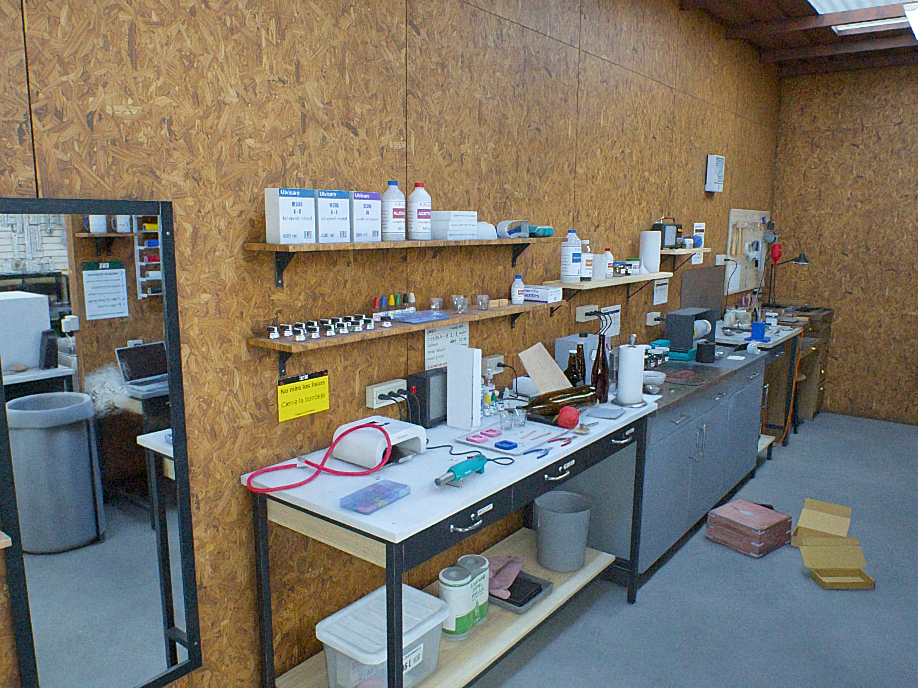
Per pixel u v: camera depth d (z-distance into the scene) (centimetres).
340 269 227.3
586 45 334.9
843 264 597.4
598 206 363.3
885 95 561.5
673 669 260.4
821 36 501.0
